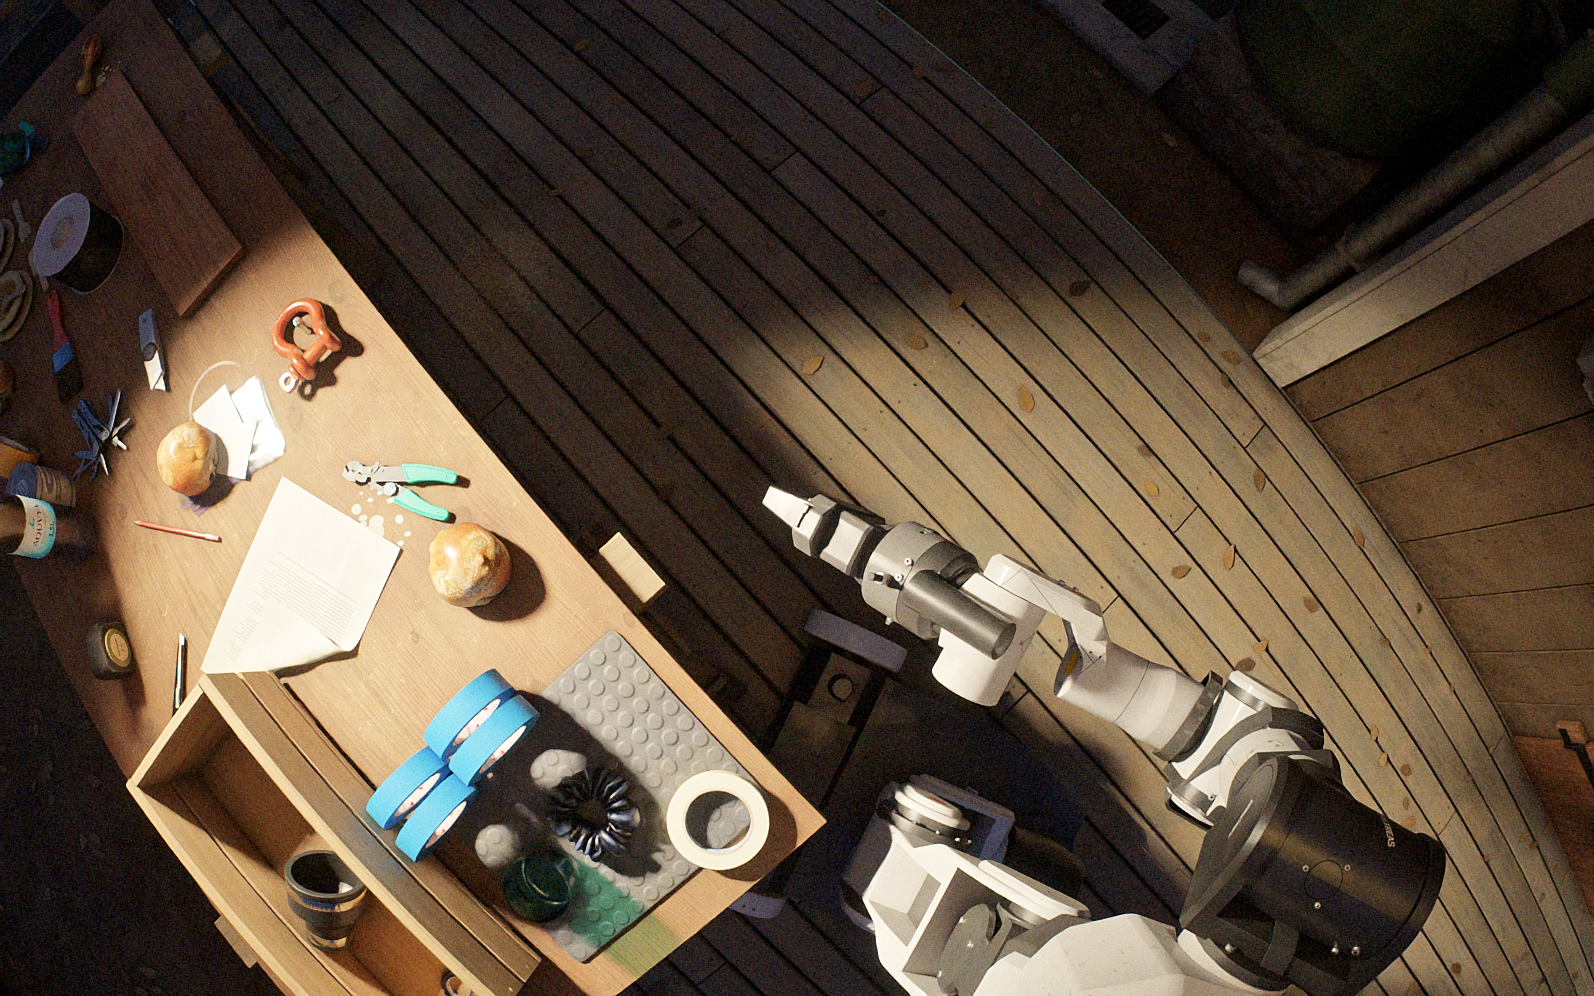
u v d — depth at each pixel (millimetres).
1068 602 721
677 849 993
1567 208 824
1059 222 1927
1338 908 405
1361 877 402
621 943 999
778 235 1940
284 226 1126
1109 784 1763
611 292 1912
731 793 1019
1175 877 1731
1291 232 1883
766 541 1883
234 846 938
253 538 1067
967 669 739
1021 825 1574
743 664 1807
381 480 1063
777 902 1587
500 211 1943
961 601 718
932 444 1862
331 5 2048
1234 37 1594
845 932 1730
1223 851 470
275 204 1132
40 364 1109
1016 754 1611
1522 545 1374
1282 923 445
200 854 863
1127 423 1881
